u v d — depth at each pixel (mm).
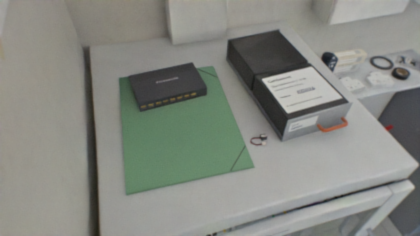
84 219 502
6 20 354
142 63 788
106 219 502
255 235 544
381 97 1531
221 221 510
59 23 633
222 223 517
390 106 1572
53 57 520
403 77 1165
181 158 580
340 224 888
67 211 422
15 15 387
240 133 636
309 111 599
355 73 1198
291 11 986
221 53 833
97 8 791
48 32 526
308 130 631
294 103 612
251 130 644
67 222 414
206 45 857
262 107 676
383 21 1153
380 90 1133
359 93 1118
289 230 583
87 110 721
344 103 620
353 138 641
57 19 623
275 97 623
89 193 570
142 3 815
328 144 627
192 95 691
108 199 525
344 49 1195
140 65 782
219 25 854
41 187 347
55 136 434
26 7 439
